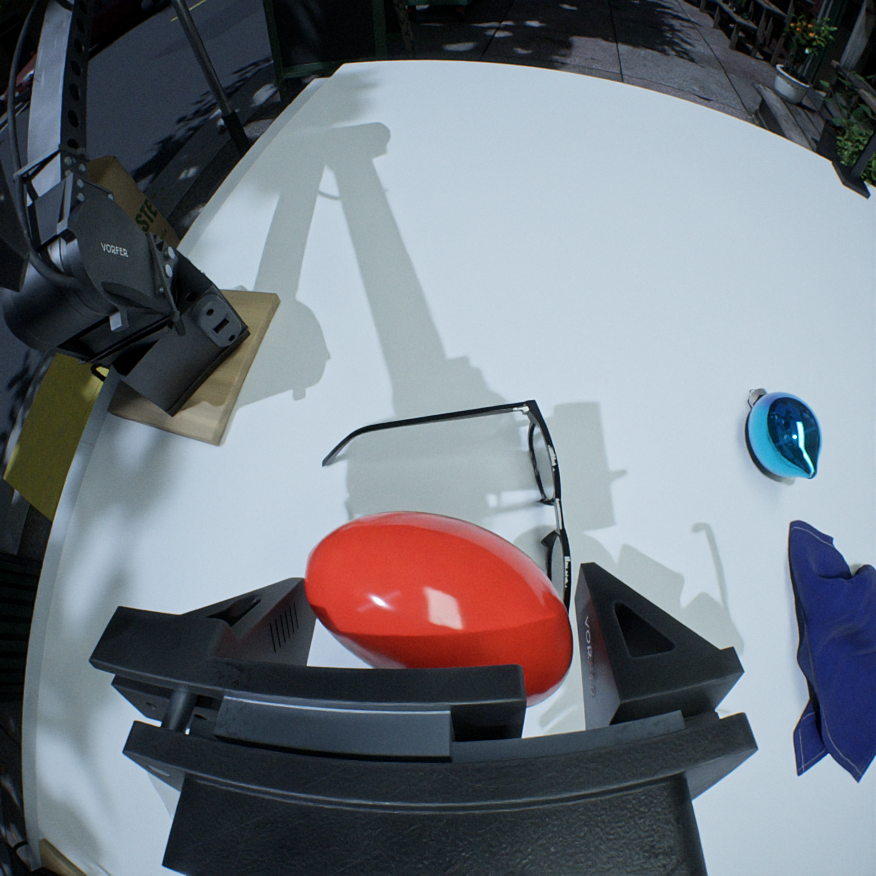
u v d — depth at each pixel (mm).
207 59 891
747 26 1689
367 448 315
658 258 353
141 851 207
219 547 299
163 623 76
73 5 129
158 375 290
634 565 272
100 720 253
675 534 275
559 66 1728
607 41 1883
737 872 171
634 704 80
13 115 139
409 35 1518
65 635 280
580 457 300
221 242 406
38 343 187
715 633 249
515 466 302
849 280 336
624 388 314
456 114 451
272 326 359
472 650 97
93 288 174
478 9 2165
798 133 1222
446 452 309
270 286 375
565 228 370
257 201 423
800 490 273
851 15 1299
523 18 2056
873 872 117
